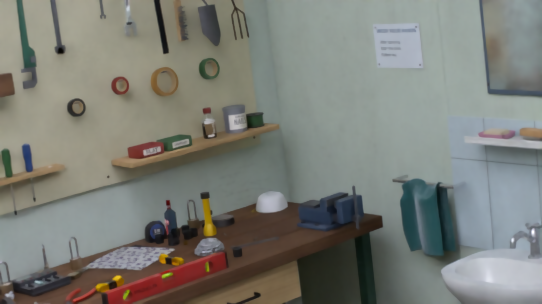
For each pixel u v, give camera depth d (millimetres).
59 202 3590
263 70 4122
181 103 3863
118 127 3699
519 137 3287
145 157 3650
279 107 4175
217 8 3937
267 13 4116
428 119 3605
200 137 3916
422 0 3510
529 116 3282
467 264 3361
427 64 3555
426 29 3525
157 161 3654
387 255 3895
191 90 3887
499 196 3432
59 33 3485
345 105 3895
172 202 3890
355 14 3757
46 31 3493
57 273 3501
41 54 3487
